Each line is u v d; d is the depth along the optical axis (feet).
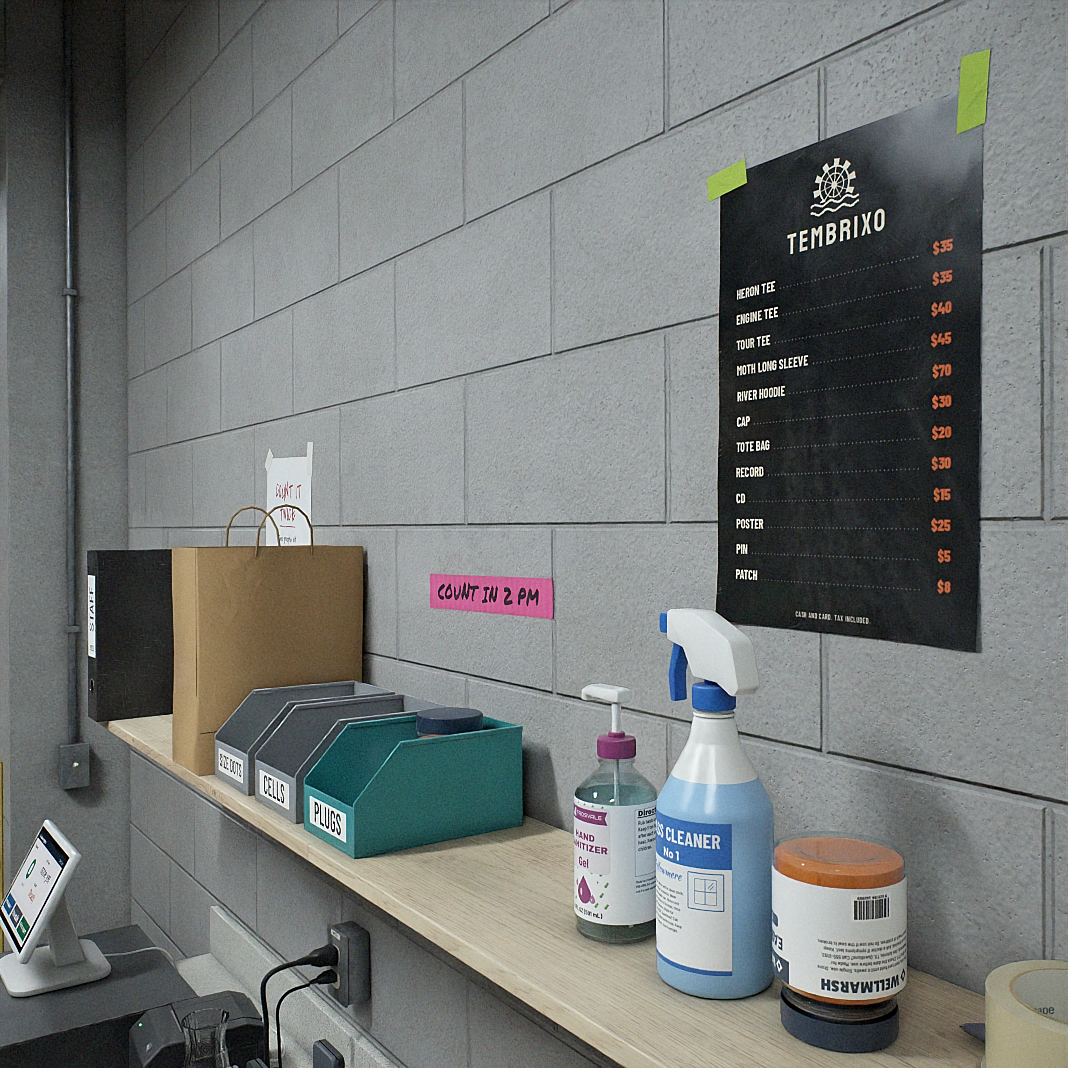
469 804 4.003
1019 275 2.551
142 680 6.569
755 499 3.258
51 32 9.195
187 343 8.063
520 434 4.329
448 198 4.799
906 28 2.808
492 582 4.507
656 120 3.630
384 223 5.327
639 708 3.721
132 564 6.533
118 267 9.514
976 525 2.642
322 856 3.798
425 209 4.977
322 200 5.959
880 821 2.890
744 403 3.293
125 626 6.507
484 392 4.555
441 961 4.892
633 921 2.949
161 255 8.632
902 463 2.820
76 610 9.312
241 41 7.038
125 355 9.549
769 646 3.219
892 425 2.847
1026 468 2.539
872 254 2.895
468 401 4.665
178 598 5.281
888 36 2.854
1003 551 2.589
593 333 3.926
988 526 2.621
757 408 3.246
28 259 9.091
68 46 9.210
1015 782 2.567
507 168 4.397
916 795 2.796
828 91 3.022
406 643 5.158
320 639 5.344
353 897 5.674
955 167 2.686
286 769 4.625
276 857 6.599
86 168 9.359
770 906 2.667
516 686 4.364
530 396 4.268
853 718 2.962
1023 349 2.544
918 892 2.792
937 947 2.746
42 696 9.155
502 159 4.428
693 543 3.491
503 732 4.085
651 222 3.654
